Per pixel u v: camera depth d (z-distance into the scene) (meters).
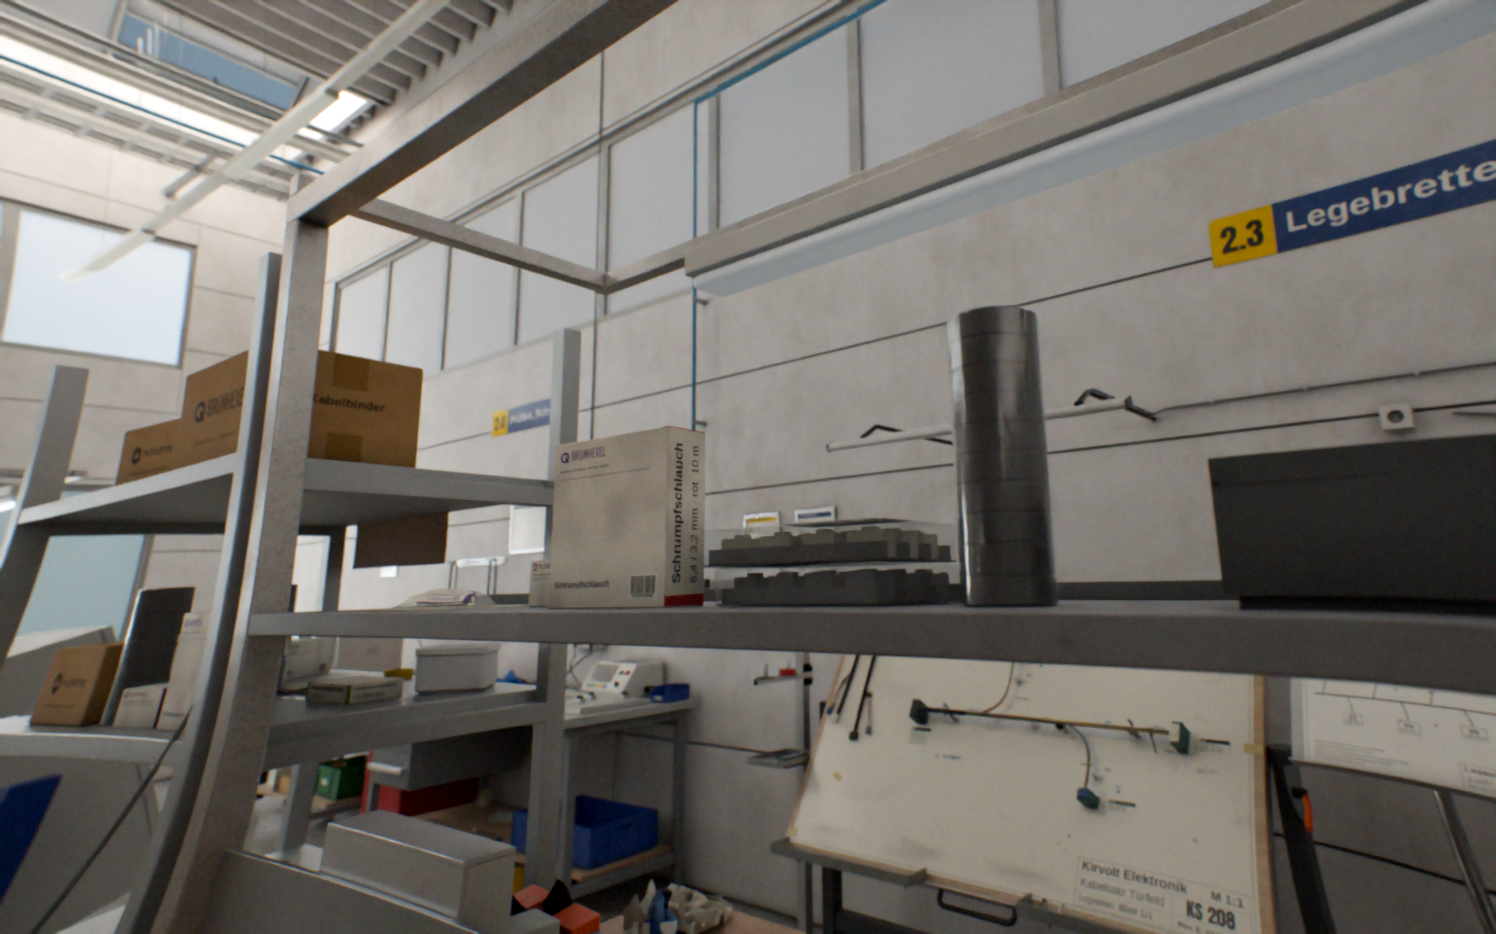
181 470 1.294
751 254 1.293
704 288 1.365
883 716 3.013
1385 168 2.741
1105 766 2.470
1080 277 3.330
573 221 5.808
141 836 2.899
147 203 8.293
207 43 8.339
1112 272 3.250
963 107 3.867
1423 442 0.384
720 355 4.602
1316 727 2.079
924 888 3.386
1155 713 2.483
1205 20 3.222
